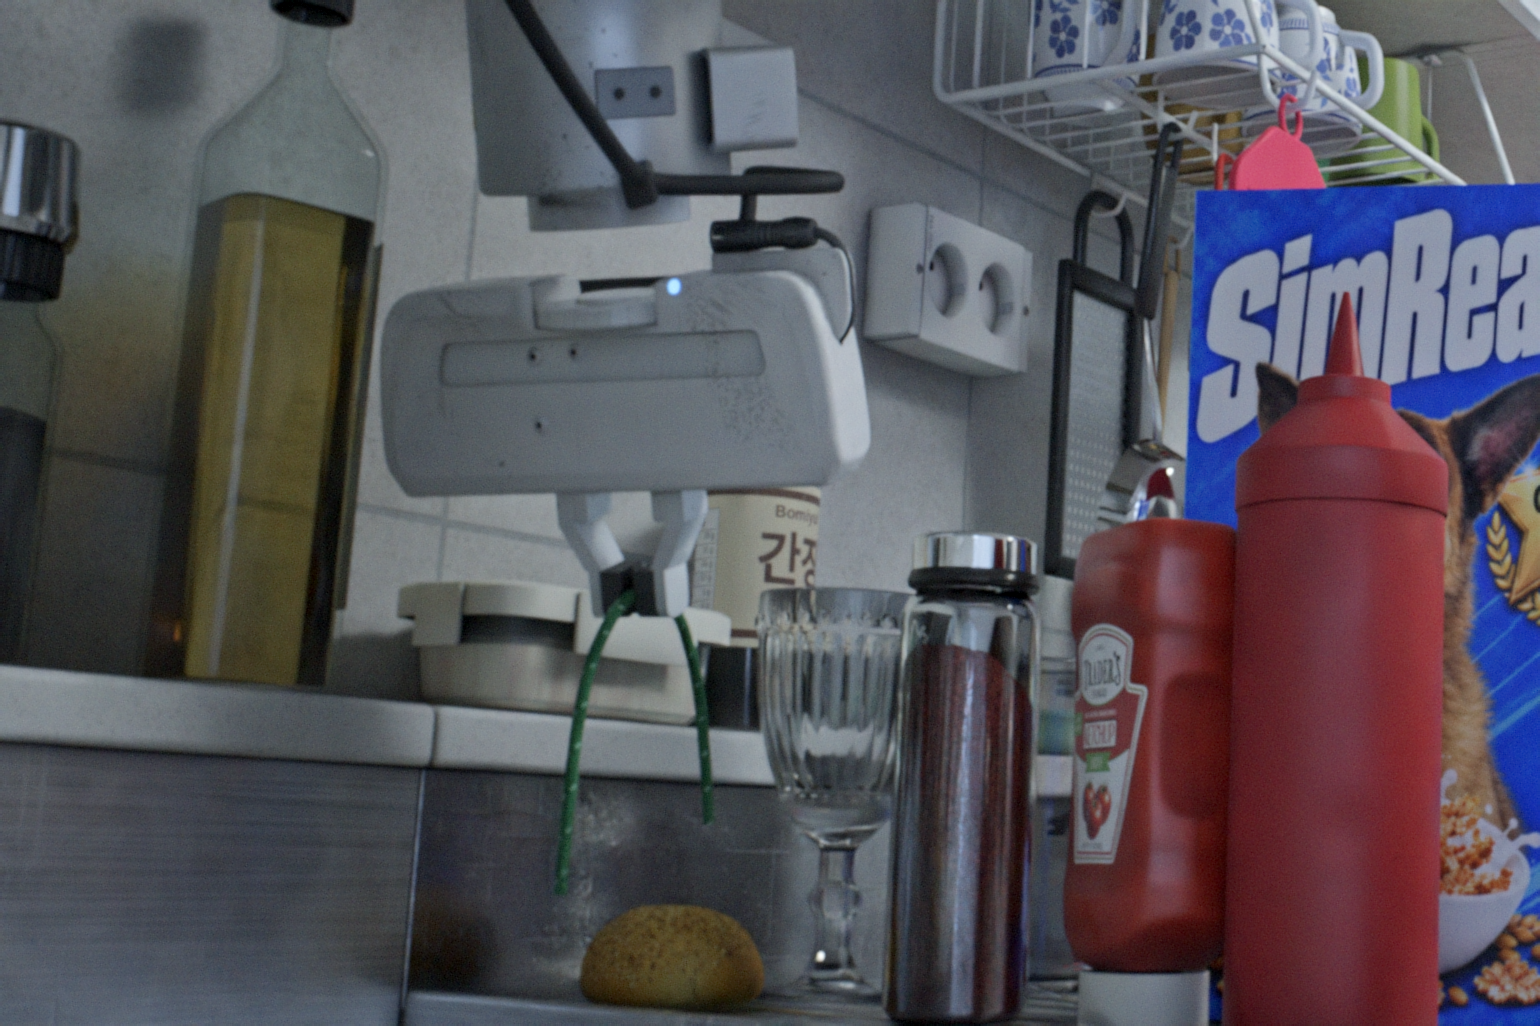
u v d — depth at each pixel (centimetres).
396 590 96.9
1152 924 74.7
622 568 85.5
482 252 102.6
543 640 93.9
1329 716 72.7
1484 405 91.2
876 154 130.6
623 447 83.4
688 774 98.8
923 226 128.4
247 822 78.8
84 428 83.7
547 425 83.7
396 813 84.9
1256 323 93.0
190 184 88.6
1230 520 91.6
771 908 104.3
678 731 98.5
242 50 91.2
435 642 91.5
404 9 99.2
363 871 83.3
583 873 93.6
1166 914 74.8
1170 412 160.2
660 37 80.8
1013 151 143.8
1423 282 92.5
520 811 90.6
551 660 93.7
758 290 82.2
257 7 92.0
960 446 136.5
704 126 82.8
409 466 84.5
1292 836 72.2
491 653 91.9
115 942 73.7
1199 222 94.2
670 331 82.8
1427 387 91.6
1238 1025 72.3
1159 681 76.2
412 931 85.2
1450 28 159.4
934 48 132.0
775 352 82.3
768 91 83.6
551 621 102.4
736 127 82.8
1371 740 72.9
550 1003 81.4
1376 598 73.8
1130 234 145.6
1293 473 74.4
